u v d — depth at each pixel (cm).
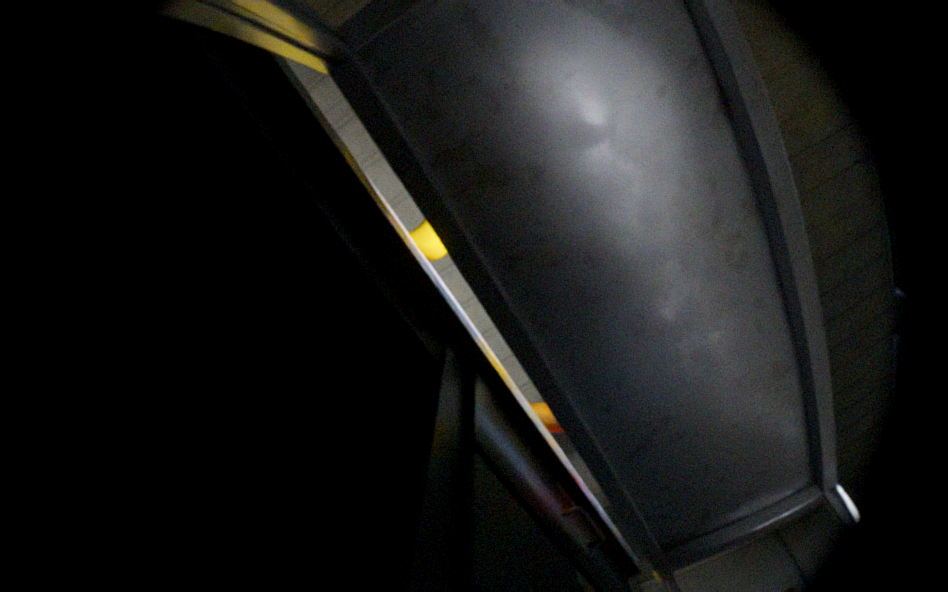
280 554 44.9
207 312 57.9
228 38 42.1
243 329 59.0
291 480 60.6
